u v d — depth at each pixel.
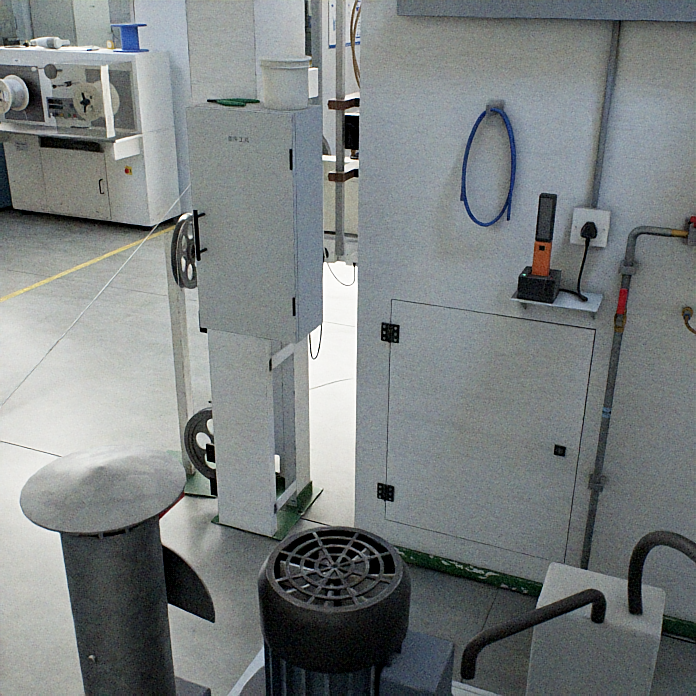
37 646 2.315
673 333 2.074
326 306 4.805
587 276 2.105
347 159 3.096
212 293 2.286
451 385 2.369
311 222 2.203
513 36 1.966
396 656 0.911
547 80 1.972
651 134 1.927
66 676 2.216
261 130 2.049
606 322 2.129
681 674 2.240
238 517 2.798
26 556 2.679
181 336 2.887
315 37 6.915
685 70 1.853
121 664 0.918
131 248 5.834
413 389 2.423
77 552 0.862
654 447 2.202
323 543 0.992
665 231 1.945
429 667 0.897
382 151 2.195
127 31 5.836
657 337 2.093
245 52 2.179
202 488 3.033
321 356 4.152
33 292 4.981
